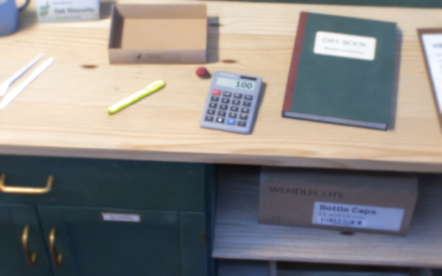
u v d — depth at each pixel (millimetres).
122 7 2004
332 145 1803
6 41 1985
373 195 2043
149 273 2170
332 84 1876
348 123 1833
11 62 1945
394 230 2135
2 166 1874
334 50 1939
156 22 2023
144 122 1840
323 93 1860
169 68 1936
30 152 1819
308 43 1952
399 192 2027
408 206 2061
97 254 2119
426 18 2037
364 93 1861
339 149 1797
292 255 2118
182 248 2069
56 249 2099
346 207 2087
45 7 1986
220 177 2261
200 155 1799
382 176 2050
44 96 1883
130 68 1935
